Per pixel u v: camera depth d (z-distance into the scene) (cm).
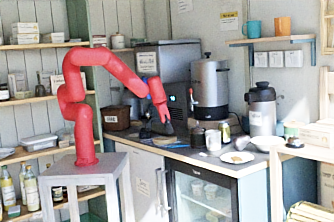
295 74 201.5
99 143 254.8
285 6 200.1
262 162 169.9
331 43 179.9
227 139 205.5
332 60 183.9
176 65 241.5
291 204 187.6
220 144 195.6
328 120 177.8
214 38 245.5
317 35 188.1
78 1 247.6
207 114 221.3
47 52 258.5
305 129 165.1
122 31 292.9
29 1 248.6
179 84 252.4
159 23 290.0
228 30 234.8
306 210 166.6
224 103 223.0
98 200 270.4
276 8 204.7
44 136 243.6
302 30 194.3
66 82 184.3
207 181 183.0
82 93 187.0
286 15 200.4
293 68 201.9
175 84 255.9
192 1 256.8
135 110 284.2
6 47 213.4
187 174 194.9
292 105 205.9
